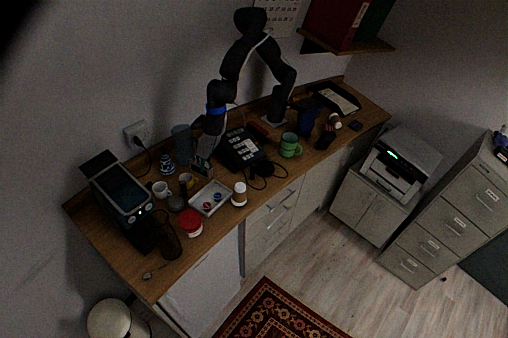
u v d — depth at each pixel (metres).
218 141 0.831
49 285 0.527
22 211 0.330
